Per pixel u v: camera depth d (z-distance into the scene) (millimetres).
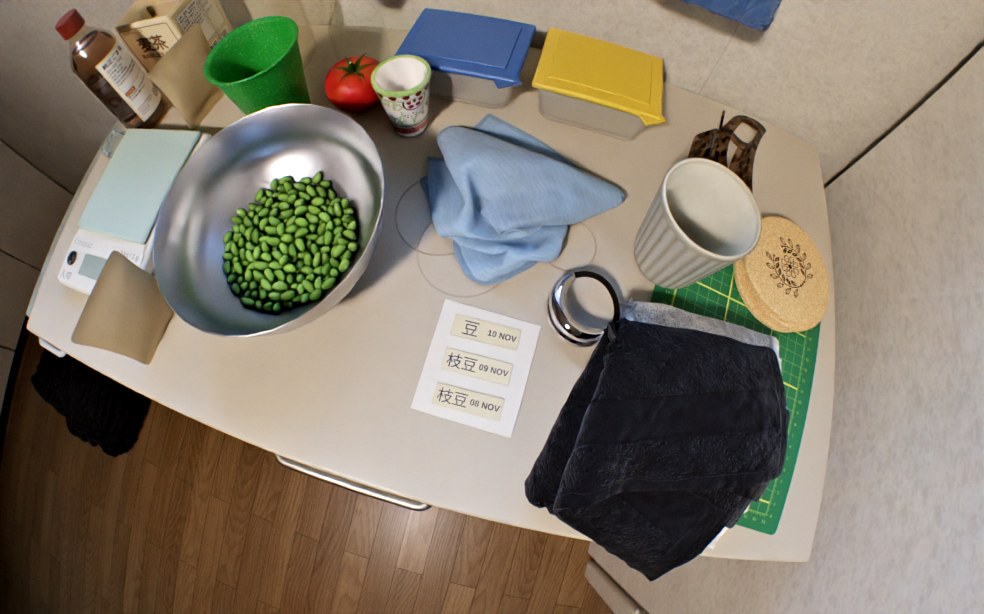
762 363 255
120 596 950
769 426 238
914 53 210
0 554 919
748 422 236
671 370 239
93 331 230
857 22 222
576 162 353
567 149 357
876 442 271
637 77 318
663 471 236
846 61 265
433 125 362
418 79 322
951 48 177
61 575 940
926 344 234
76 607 913
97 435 910
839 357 352
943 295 219
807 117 352
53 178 1088
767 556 269
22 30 361
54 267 328
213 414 295
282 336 312
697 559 513
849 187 362
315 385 303
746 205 247
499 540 1057
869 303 317
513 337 311
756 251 310
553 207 303
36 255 1106
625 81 316
